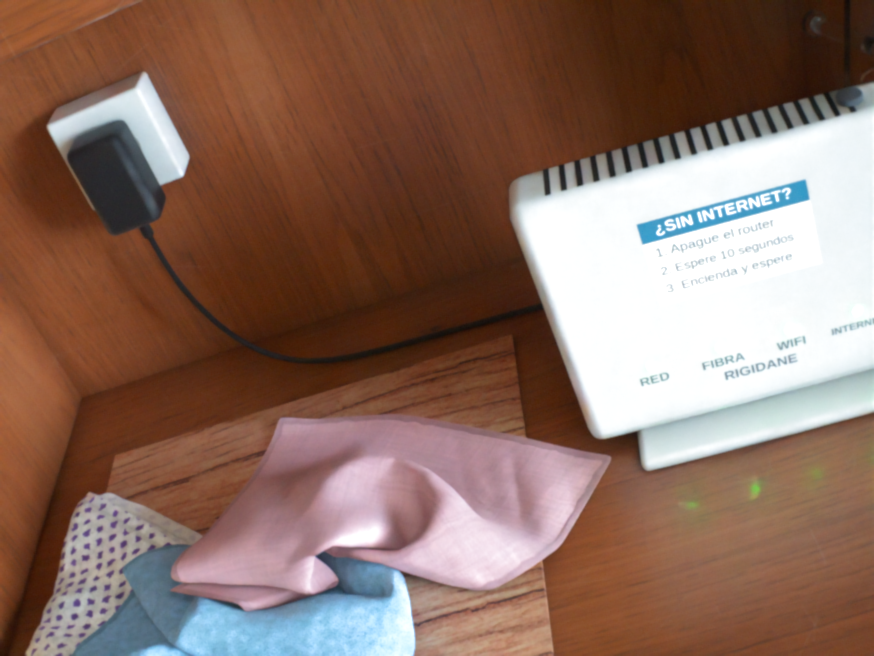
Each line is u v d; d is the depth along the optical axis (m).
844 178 0.530
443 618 0.592
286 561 0.598
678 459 0.614
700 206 0.545
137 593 0.661
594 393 0.618
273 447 0.754
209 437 0.790
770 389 0.610
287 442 0.752
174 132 0.758
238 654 0.582
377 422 0.735
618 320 0.588
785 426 0.599
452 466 0.678
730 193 0.540
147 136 0.735
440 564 0.588
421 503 0.630
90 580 0.699
